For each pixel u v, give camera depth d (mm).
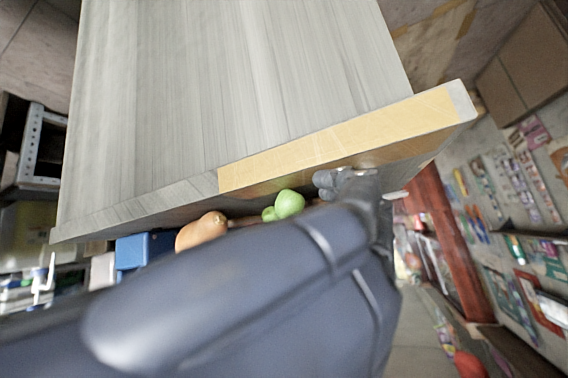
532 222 1270
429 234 3143
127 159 238
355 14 138
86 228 247
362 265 53
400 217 3686
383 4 765
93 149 283
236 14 193
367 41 131
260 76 167
